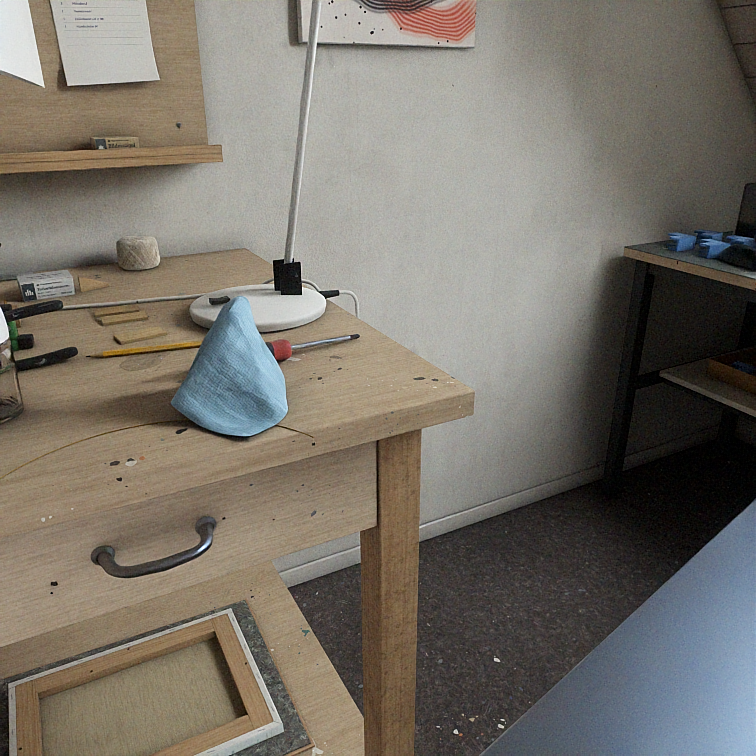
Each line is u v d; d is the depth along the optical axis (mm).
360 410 655
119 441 600
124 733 1075
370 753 952
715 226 2029
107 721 1096
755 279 1488
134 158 1090
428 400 675
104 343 836
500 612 1640
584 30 1555
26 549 572
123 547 615
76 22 1059
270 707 1099
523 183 1629
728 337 2268
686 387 1901
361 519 742
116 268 1195
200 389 628
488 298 1706
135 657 1199
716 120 1868
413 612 837
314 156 1356
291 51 1262
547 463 2051
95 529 596
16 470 554
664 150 1814
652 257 1726
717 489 2138
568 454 2084
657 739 433
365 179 1427
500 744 431
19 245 1162
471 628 1592
